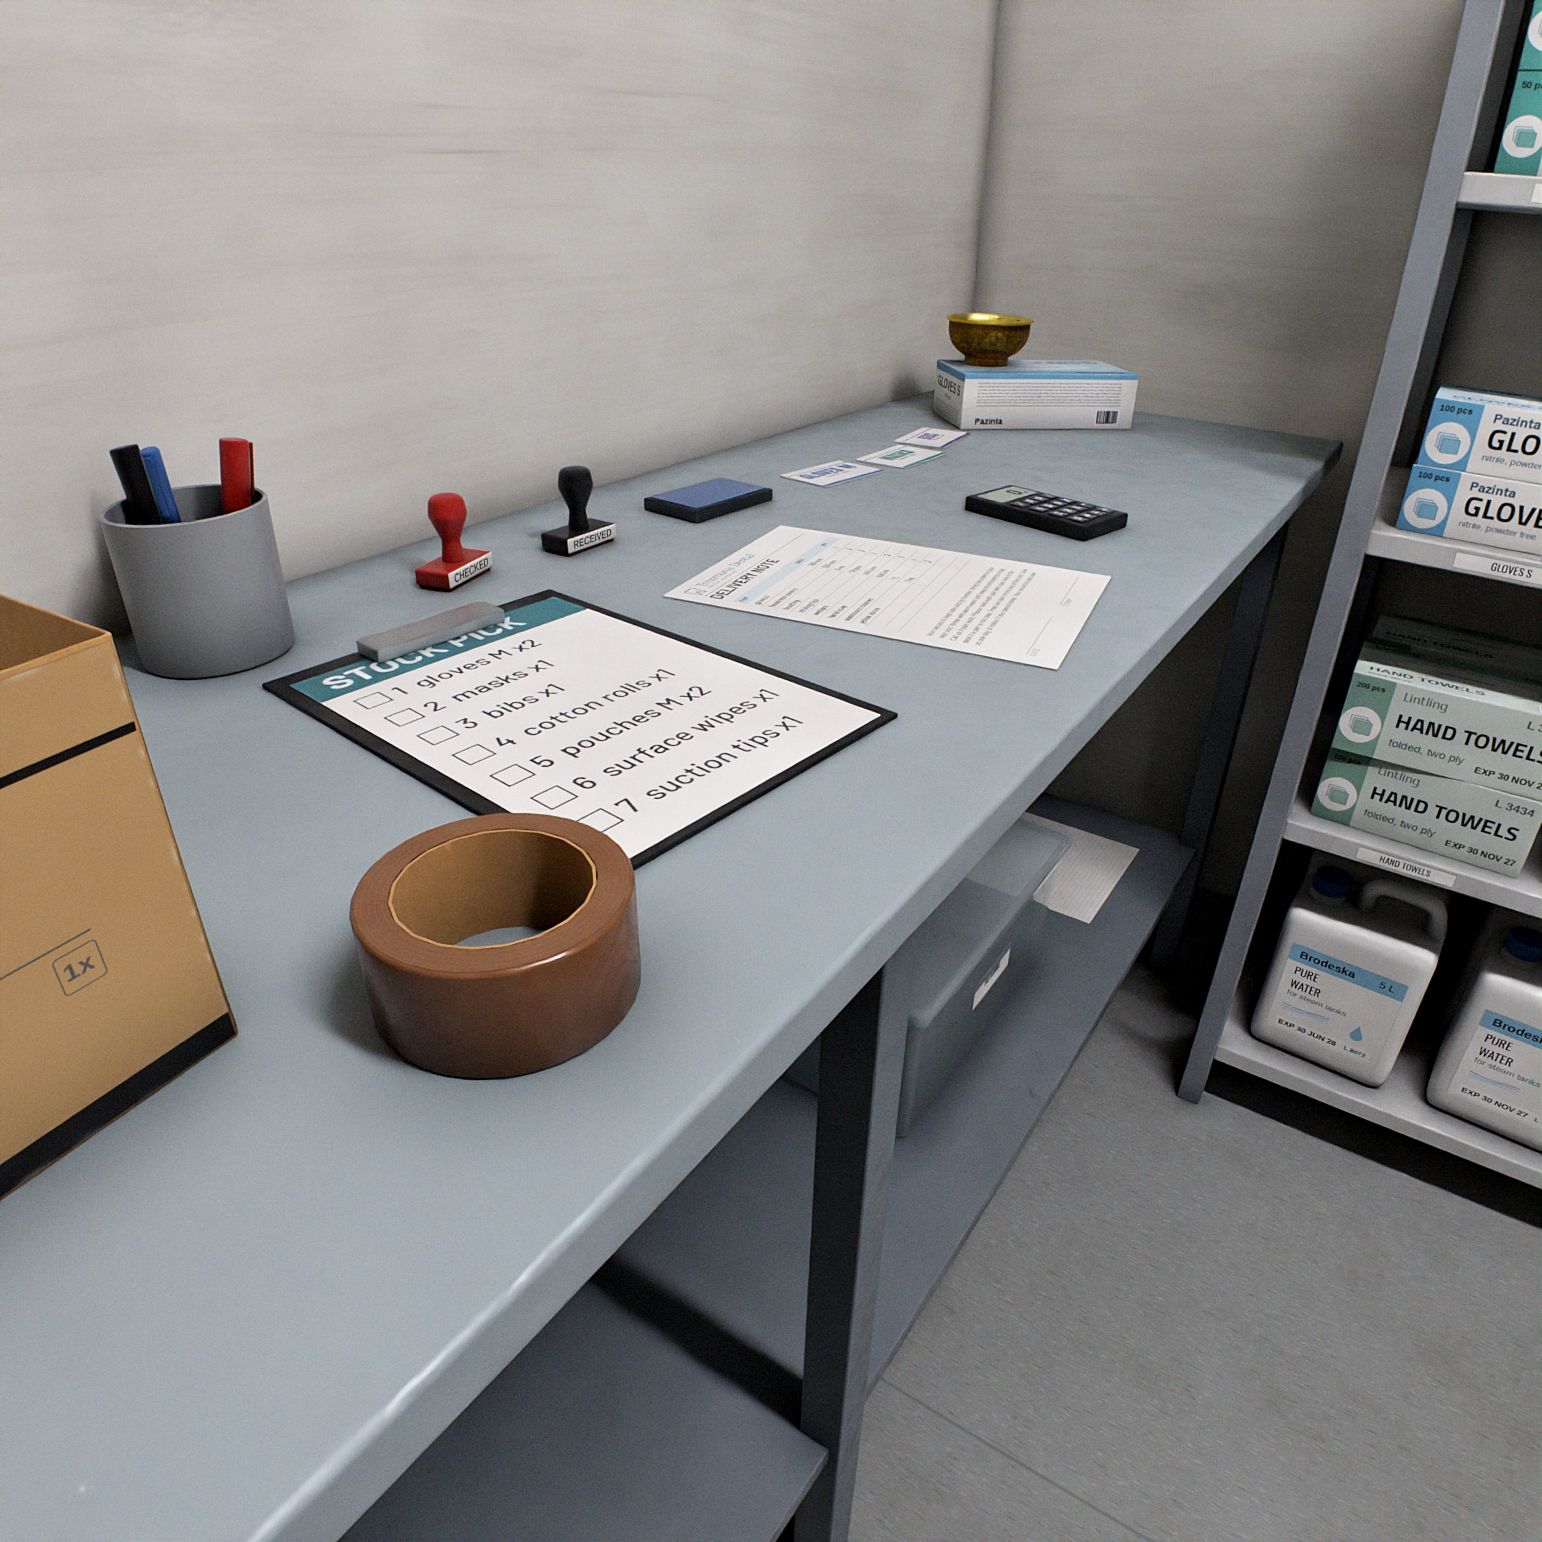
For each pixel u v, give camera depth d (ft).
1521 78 2.932
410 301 2.726
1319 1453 3.571
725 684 2.121
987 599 2.598
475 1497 2.676
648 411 3.626
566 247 3.104
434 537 3.009
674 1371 3.001
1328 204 4.355
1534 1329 3.961
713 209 3.584
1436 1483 3.461
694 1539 2.602
